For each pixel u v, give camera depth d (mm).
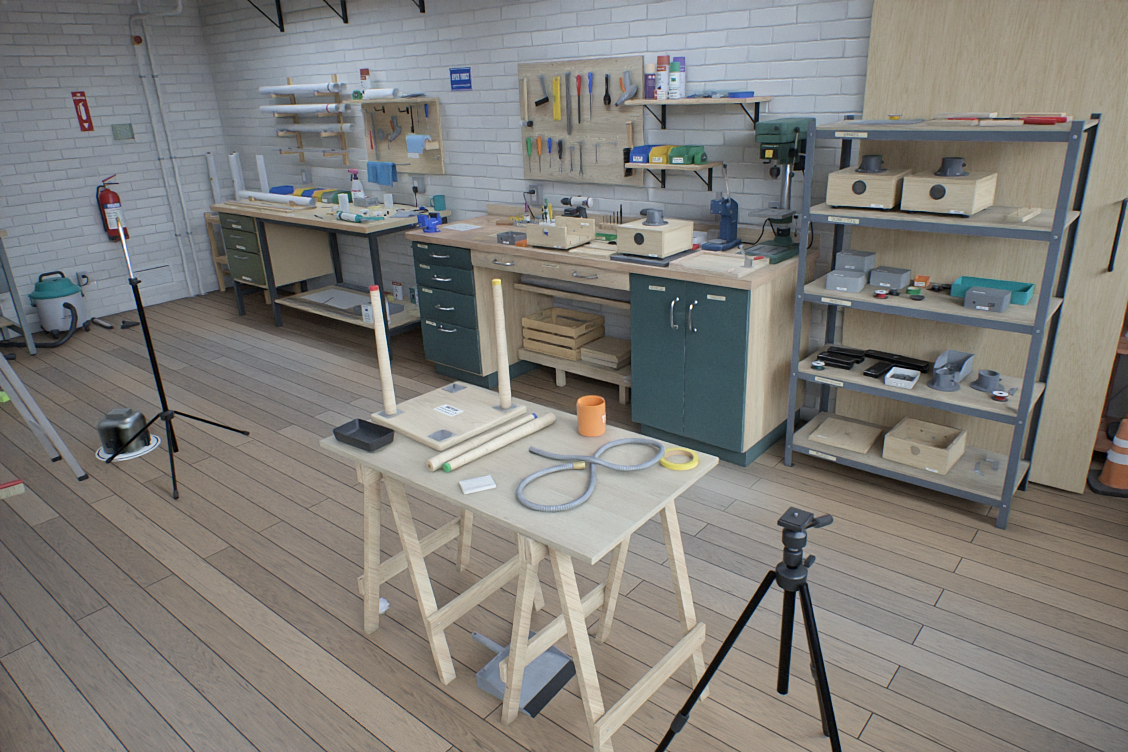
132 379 4916
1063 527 2922
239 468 3682
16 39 5564
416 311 5237
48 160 5864
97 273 6284
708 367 3355
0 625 2649
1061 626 2415
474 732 2123
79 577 2896
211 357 5259
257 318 6120
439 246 4290
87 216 6144
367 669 2371
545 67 4259
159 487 3537
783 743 2043
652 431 3768
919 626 2444
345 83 5498
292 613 2641
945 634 2405
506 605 2631
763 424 3502
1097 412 2985
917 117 3084
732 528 3014
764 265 3273
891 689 2203
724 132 3720
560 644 2438
